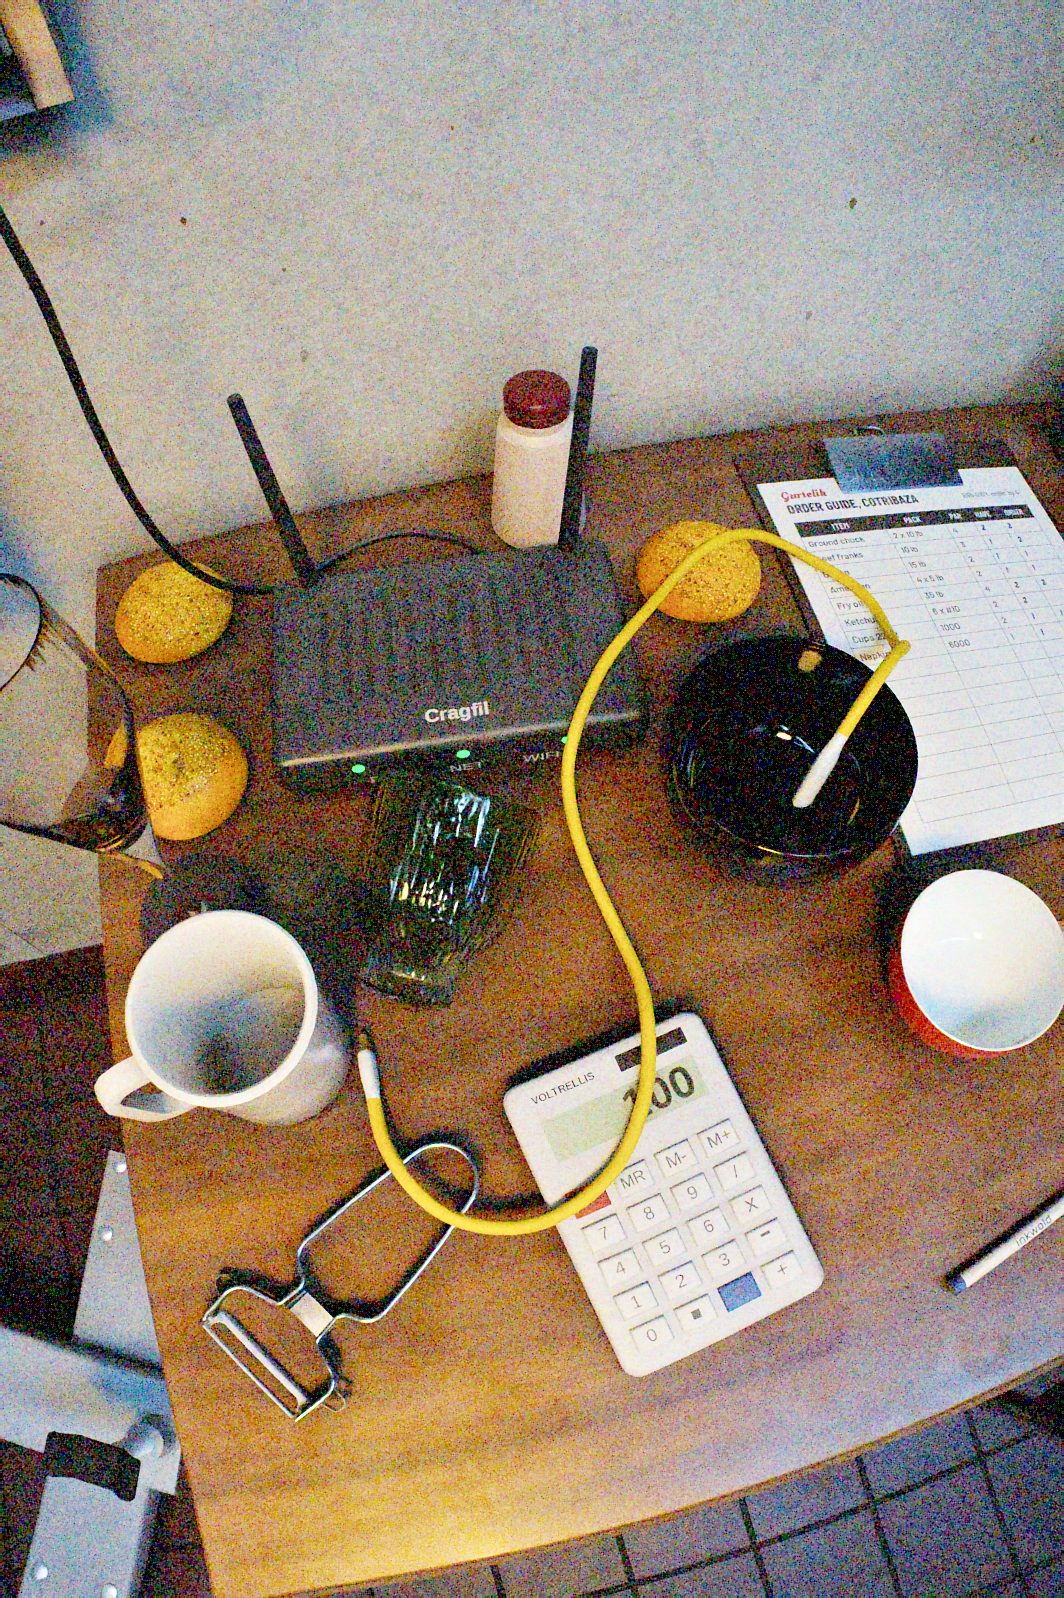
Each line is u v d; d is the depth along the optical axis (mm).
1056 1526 848
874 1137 406
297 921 463
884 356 593
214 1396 354
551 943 456
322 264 443
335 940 458
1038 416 645
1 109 290
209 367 481
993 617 541
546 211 447
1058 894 460
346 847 482
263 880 474
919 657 527
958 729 503
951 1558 840
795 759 484
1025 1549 839
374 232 434
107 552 579
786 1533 870
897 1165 399
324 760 465
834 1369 356
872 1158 402
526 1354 366
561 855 478
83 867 938
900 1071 421
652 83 387
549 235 461
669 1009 439
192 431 517
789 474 601
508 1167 406
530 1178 403
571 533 510
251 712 522
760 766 483
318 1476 338
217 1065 422
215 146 365
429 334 503
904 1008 393
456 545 577
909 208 480
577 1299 377
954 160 450
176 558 458
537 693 478
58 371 448
